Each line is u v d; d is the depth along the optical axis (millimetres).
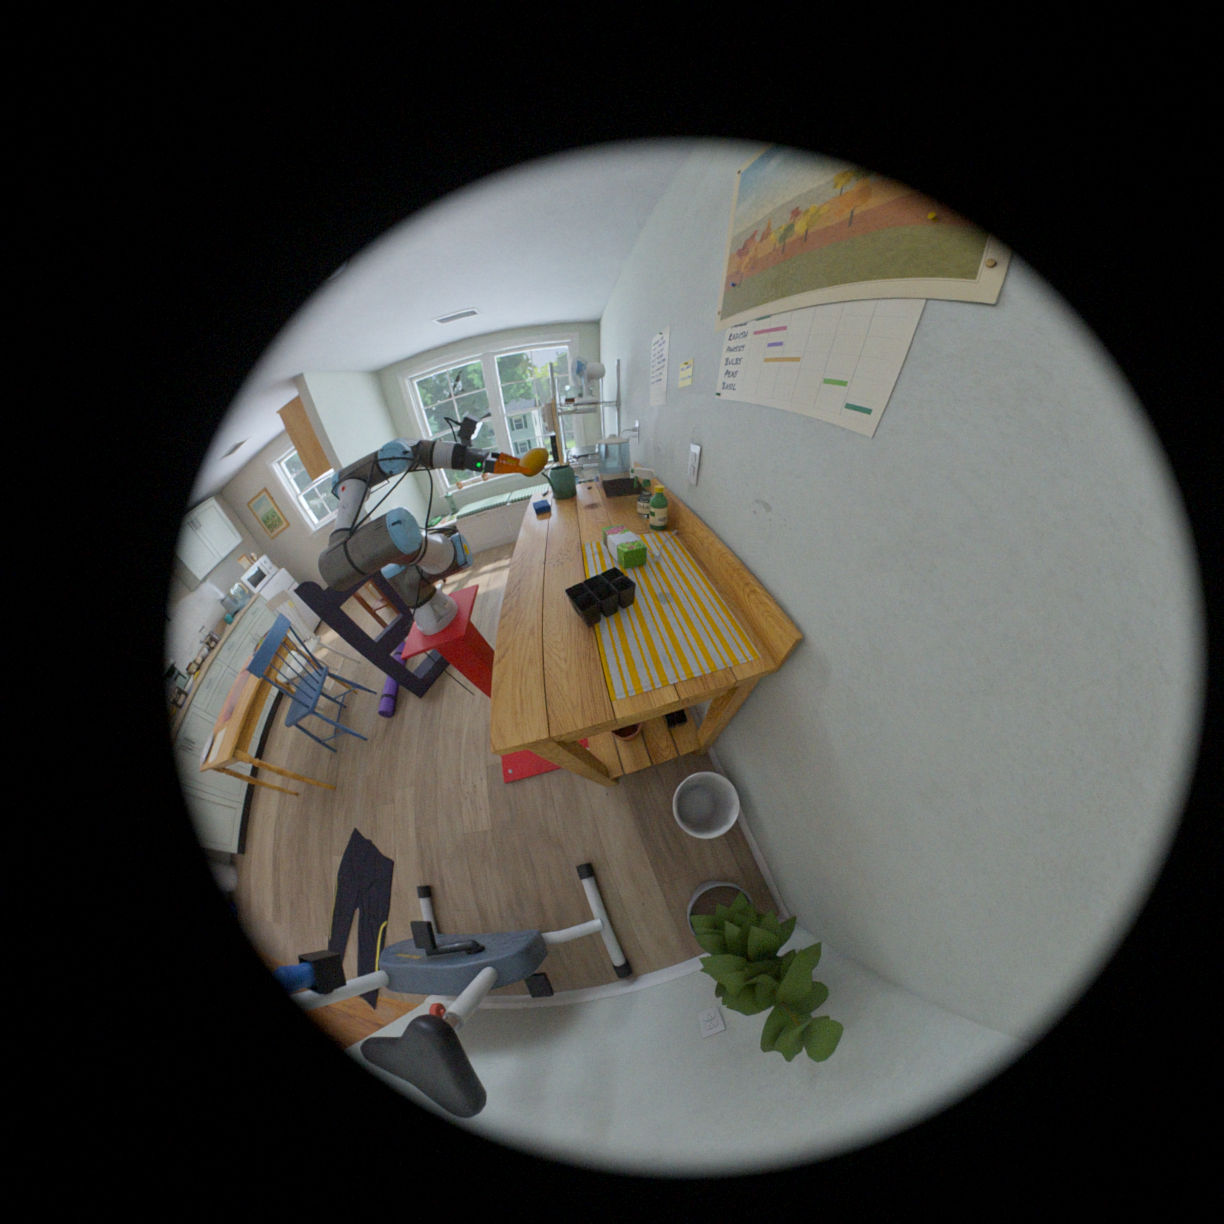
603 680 409
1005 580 114
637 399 813
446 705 1116
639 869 831
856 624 302
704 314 269
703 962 313
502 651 418
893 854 266
